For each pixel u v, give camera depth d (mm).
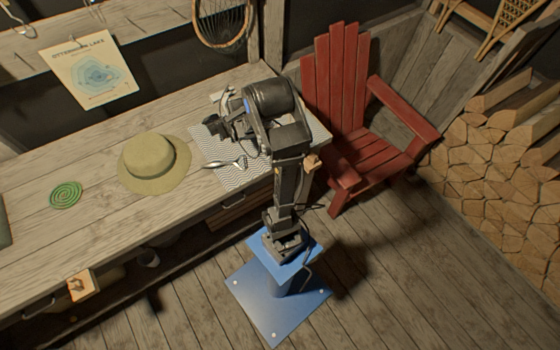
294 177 577
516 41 1184
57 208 981
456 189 1819
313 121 1188
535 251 1551
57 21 805
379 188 2055
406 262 1806
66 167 1066
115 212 984
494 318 1659
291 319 1630
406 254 1829
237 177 1056
